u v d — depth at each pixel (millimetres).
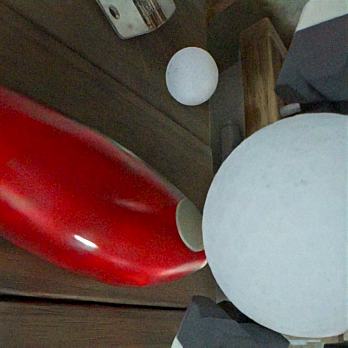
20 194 112
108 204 134
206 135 276
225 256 51
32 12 144
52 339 161
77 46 167
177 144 242
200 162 267
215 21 432
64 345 166
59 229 128
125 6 194
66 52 162
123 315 199
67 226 128
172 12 236
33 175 112
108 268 155
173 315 236
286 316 51
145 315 214
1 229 128
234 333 57
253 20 428
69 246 136
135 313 207
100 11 180
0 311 139
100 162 130
